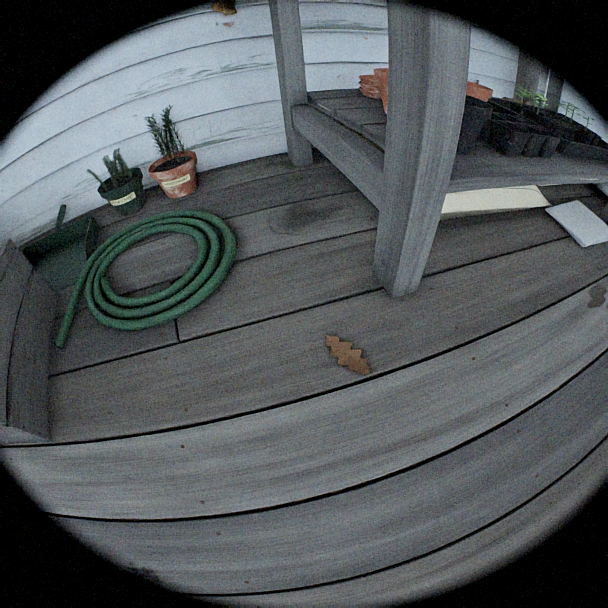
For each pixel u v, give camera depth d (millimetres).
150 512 290
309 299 493
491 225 588
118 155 589
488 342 426
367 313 471
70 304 491
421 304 475
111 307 483
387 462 335
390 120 281
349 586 222
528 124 360
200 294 489
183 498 309
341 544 268
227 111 664
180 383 415
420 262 423
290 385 409
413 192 310
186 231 596
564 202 660
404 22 156
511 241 557
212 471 336
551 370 383
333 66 613
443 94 205
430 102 212
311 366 424
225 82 584
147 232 608
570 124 451
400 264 413
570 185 731
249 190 696
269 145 796
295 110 577
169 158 656
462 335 437
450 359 415
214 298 504
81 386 409
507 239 561
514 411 355
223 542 270
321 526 287
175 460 343
